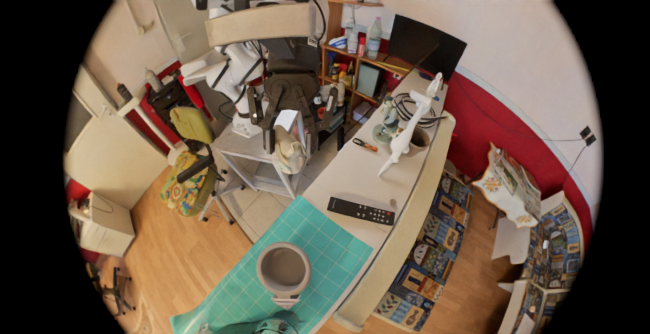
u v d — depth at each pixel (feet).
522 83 1.890
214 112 5.462
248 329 0.796
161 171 4.314
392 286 2.068
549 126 1.758
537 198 2.209
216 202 3.726
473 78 2.732
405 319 1.740
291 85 0.674
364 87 4.220
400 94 2.728
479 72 2.554
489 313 2.243
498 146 3.246
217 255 3.282
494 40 1.835
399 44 3.132
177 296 2.354
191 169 2.240
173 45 2.859
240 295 1.109
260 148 2.461
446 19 2.247
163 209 3.662
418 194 1.700
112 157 2.261
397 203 1.713
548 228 2.025
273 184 3.986
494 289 2.657
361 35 3.831
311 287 1.237
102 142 1.803
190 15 2.595
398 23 2.750
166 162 4.401
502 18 1.394
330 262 1.376
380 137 2.099
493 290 2.647
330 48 3.842
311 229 1.540
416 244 2.430
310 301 1.161
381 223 1.560
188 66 2.594
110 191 2.350
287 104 0.702
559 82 1.106
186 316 0.917
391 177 1.881
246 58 1.640
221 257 3.273
